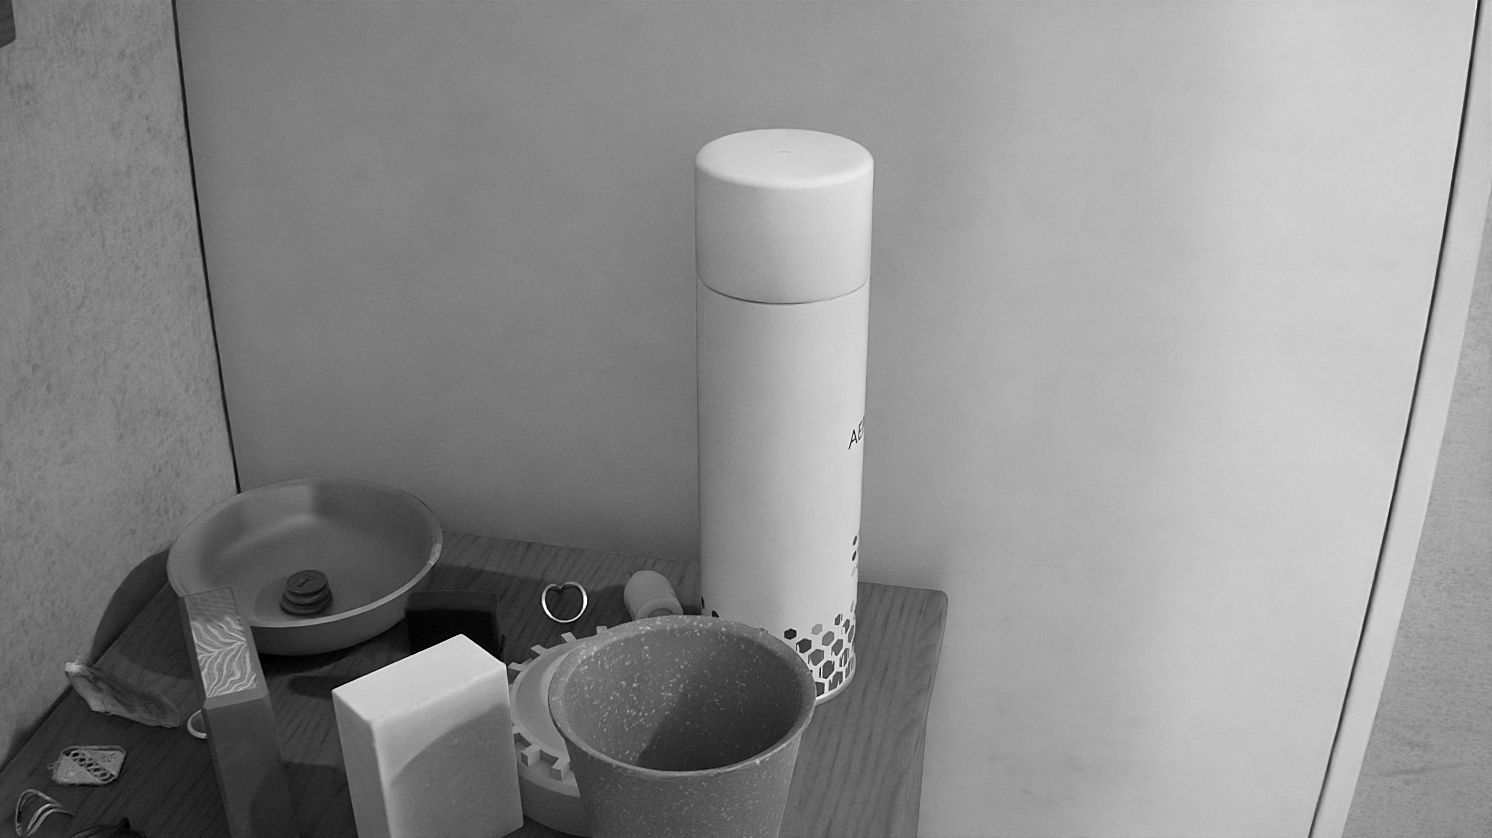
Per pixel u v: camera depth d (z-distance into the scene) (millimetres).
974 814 851
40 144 639
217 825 603
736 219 579
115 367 720
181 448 789
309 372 807
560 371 776
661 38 689
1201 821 824
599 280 750
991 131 679
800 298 589
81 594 708
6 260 626
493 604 647
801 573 645
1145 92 657
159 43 722
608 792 498
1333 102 641
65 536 691
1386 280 671
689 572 769
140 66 708
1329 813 808
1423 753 1488
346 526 770
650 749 564
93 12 663
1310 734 786
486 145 729
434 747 562
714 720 562
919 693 687
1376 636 755
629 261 742
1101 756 817
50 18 632
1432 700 1459
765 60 685
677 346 757
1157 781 818
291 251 776
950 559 781
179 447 787
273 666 697
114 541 733
